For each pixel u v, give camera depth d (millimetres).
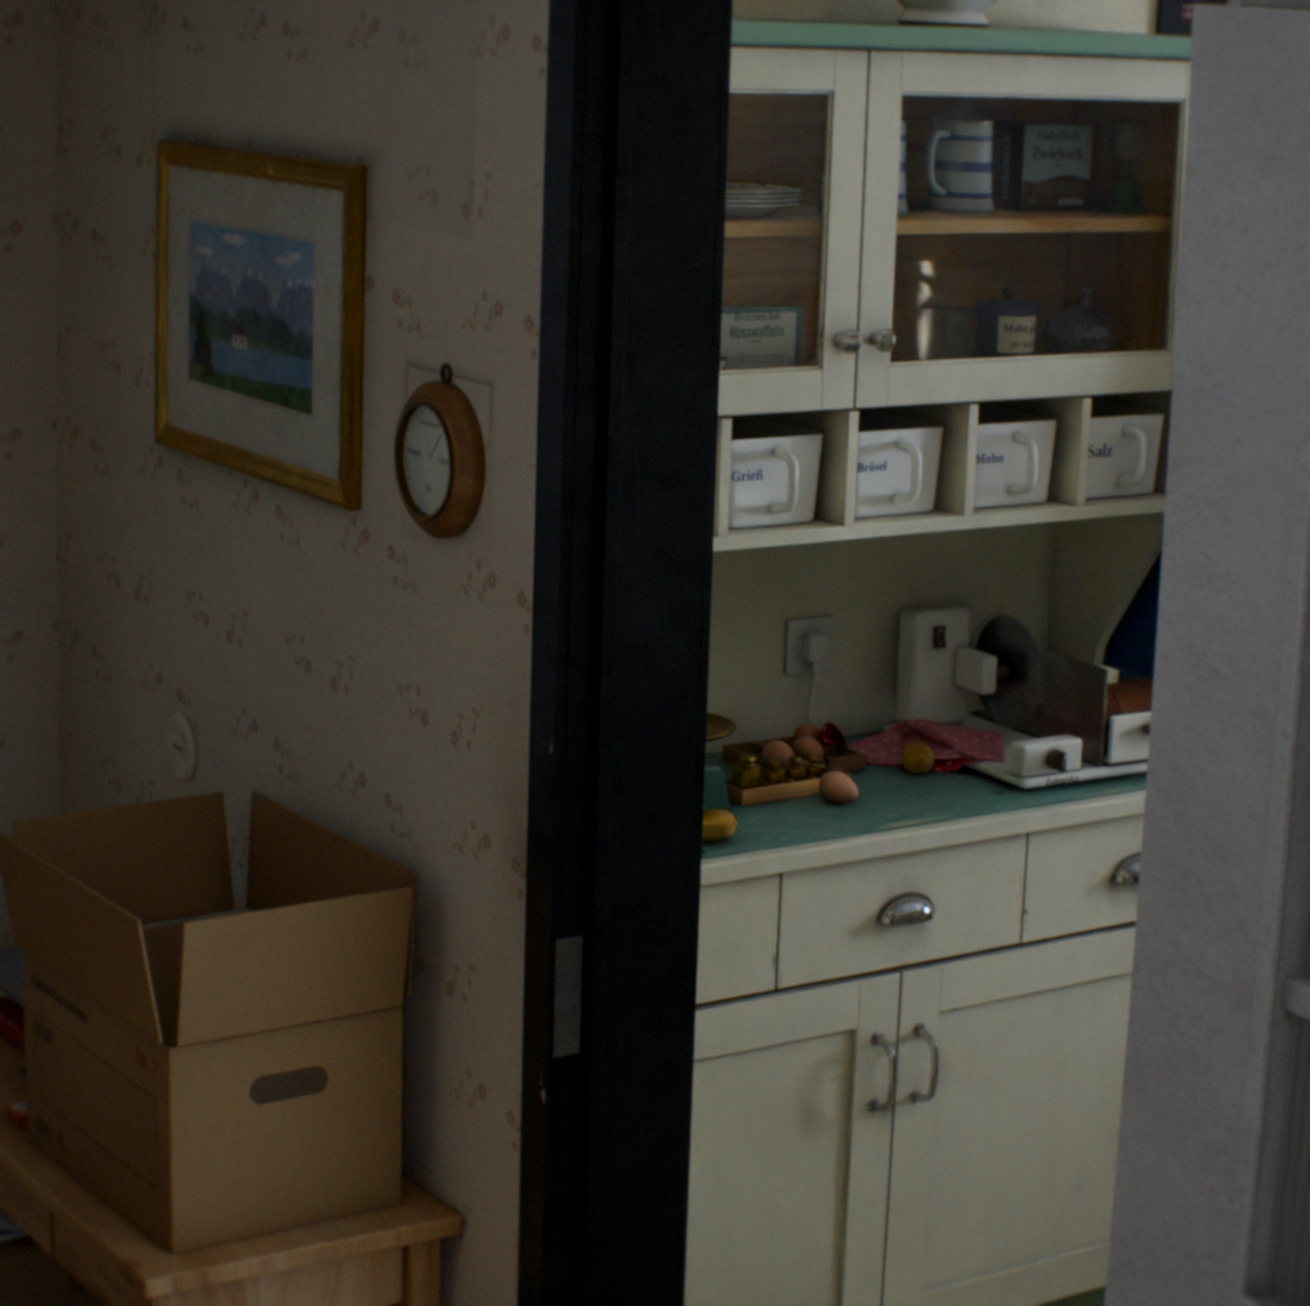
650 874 2990
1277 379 1921
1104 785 4447
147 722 3744
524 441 2918
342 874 3233
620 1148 3037
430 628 3109
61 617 3954
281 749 3429
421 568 3113
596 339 2834
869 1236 4313
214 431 3473
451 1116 3169
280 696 3419
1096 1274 4588
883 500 4323
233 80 3386
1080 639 4820
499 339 2941
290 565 3367
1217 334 1977
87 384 3813
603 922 2955
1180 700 2043
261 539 3424
